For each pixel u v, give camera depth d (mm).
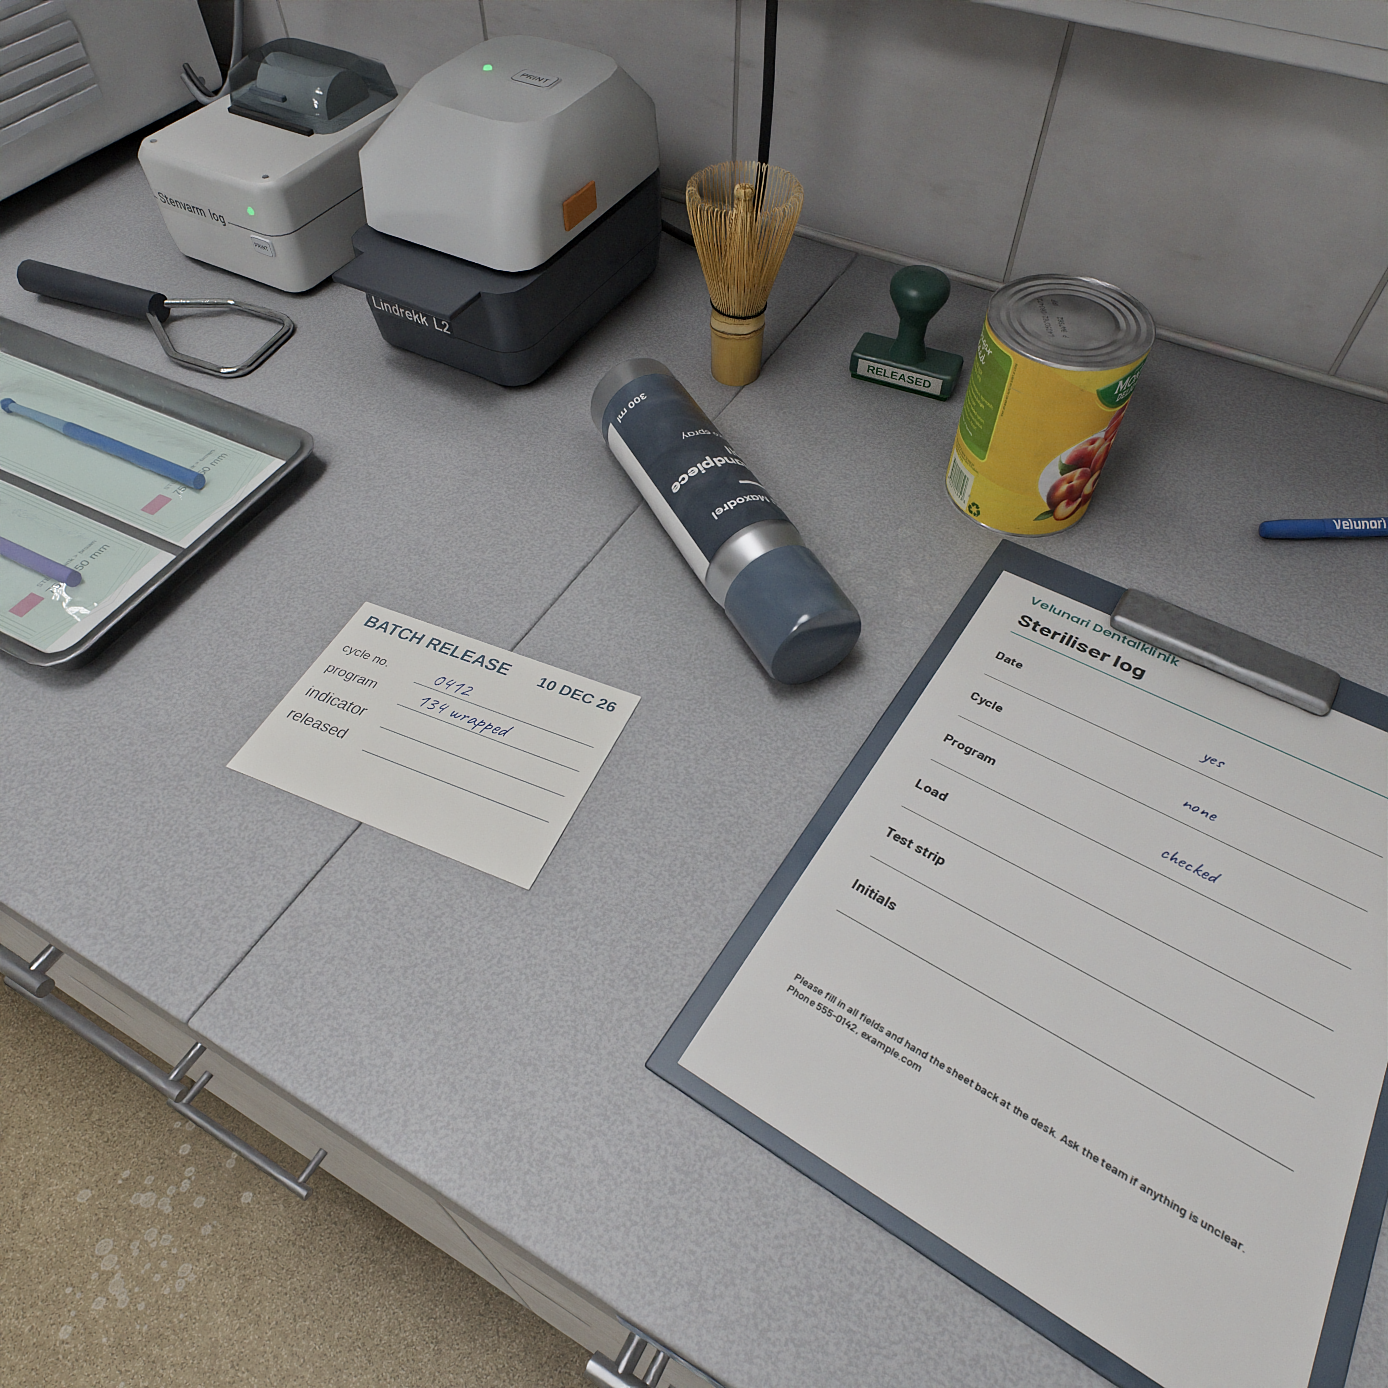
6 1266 1137
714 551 469
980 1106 358
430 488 557
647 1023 379
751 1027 375
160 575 492
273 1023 379
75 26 701
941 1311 324
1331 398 606
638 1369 822
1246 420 594
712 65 667
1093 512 546
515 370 593
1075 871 413
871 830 424
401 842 425
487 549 528
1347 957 391
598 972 391
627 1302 325
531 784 441
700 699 470
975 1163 347
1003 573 514
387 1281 1129
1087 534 536
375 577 516
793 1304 325
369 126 656
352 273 564
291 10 802
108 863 419
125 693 471
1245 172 562
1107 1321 319
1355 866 415
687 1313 323
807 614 435
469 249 558
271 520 541
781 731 459
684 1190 345
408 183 551
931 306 561
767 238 573
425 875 416
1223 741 452
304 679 475
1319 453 576
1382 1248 335
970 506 537
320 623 498
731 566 463
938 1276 330
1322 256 572
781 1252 334
